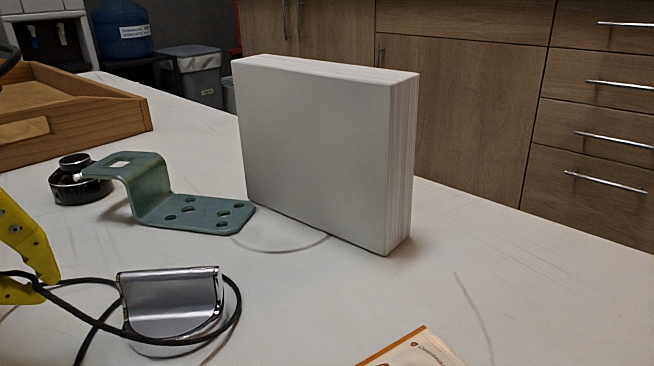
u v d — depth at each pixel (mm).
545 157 1294
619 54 1082
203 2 2601
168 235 335
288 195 345
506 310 253
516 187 1391
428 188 397
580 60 1146
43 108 466
